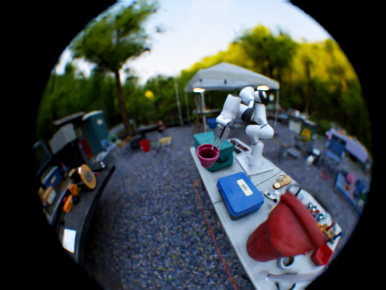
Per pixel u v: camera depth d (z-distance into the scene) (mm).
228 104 489
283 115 4726
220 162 831
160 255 677
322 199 99
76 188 429
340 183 640
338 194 582
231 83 4658
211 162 599
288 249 112
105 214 1006
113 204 1254
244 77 2143
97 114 3024
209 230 998
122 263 404
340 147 888
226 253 705
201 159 591
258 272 180
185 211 1275
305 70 5146
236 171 888
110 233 736
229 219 507
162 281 359
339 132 1465
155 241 833
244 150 1171
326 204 83
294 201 186
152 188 1690
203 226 1059
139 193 1567
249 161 909
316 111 7550
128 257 524
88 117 2501
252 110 524
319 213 275
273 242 160
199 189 1635
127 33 1746
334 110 5501
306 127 1986
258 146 798
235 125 3199
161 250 741
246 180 616
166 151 2971
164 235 931
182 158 2558
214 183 792
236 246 350
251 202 466
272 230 192
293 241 118
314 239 69
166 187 1706
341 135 1338
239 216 465
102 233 669
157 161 2525
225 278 424
